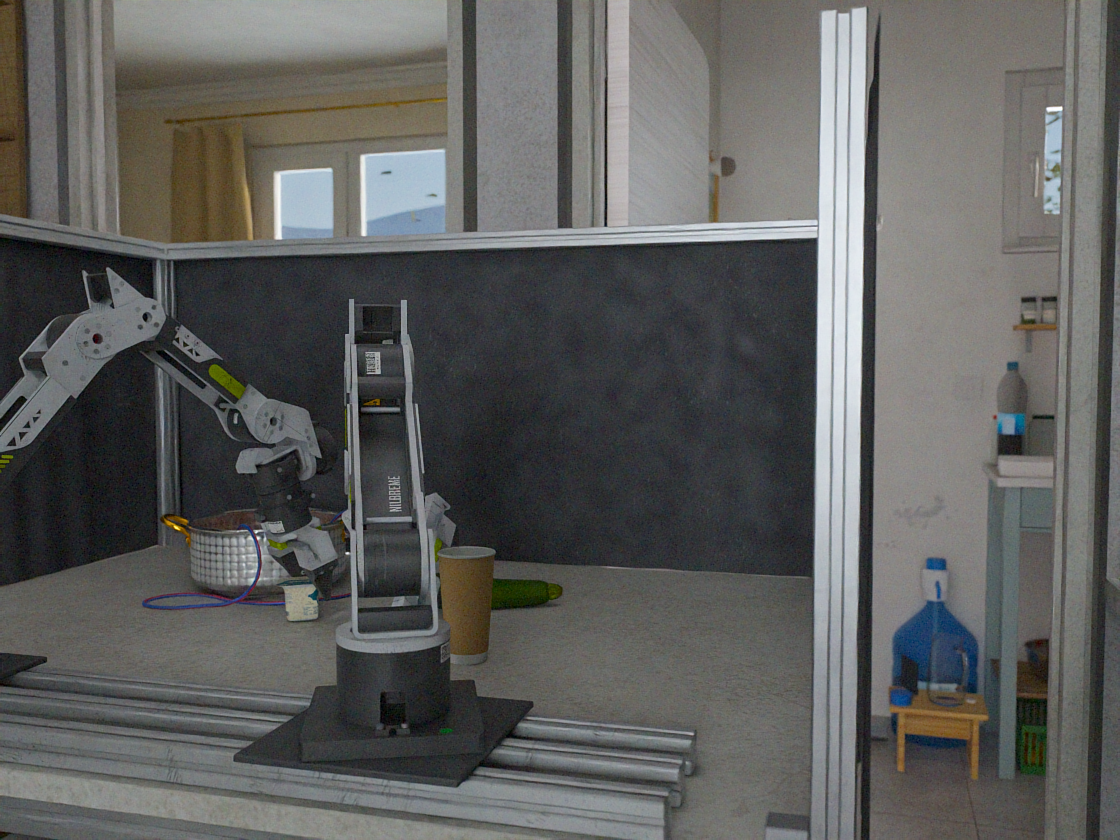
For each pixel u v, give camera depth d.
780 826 0.697
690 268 1.680
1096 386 1.668
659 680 1.111
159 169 5.204
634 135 1.911
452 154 1.859
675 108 2.226
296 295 1.877
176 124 5.162
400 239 1.778
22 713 0.959
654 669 1.151
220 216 4.974
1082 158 1.562
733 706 1.026
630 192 1.891
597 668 1.155
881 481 3.589
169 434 1.924
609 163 1.887
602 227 1.681
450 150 1.859
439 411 1.811
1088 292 1.569
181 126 5.154
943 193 3.484
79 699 0.957
